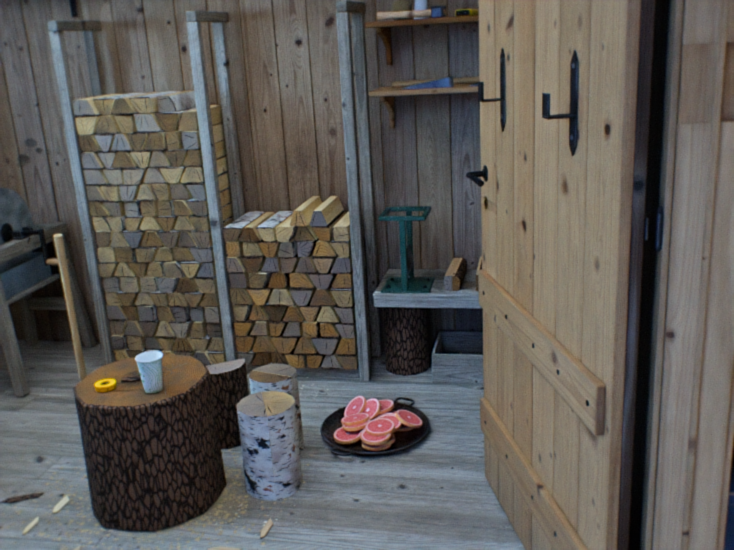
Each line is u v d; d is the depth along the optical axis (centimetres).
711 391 148.4
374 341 359.2
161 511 240.4
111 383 242.0
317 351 341.8
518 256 202.0
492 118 212.7
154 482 237.4
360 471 268.1
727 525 172.0
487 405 241.8
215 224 329.4
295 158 350.4
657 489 156.6
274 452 249.3
